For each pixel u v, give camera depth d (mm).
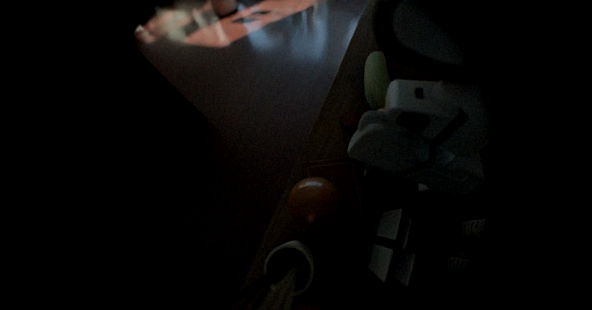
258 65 1641
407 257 228
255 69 1630
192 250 1196
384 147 249
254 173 1317
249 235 1187
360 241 332
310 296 313
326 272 323
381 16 140
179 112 1232
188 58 1815
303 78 1531
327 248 336
